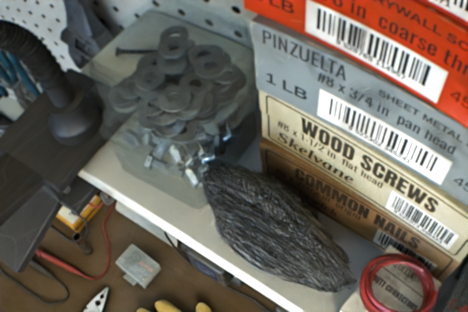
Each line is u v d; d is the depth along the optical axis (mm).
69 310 893
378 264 257
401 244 275
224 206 249
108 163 320
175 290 892
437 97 165
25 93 696
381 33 155
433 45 144
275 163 281
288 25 182
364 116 202
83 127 302
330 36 173
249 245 262
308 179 274
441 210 219
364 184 247
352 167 241
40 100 326
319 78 197
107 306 891
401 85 172
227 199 247
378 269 257
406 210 241
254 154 316
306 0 163
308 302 289
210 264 732
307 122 231
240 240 266
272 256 257
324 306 288
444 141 183
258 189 240
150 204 311
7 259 346
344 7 154
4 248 347
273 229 245
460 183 199
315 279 256
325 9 161
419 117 179
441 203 215
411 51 153
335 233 299
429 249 258
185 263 903
